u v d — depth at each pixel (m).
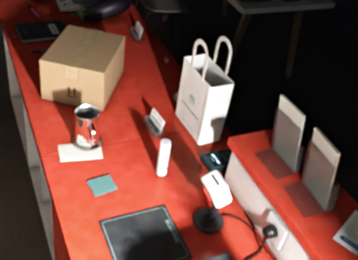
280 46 4.305
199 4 4.814
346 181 2.929
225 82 1.548
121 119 1.669
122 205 1.350
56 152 1.487
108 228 1.274
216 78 1.595
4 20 2.128
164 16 4.337
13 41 1.992
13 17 2.163
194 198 1.412
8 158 2.676
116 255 1.209
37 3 2.313
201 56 1.625
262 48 4.222
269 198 1.225
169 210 1.360
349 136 3.320
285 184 1.249
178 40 4.118
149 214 1.334
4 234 2.265
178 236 1.286
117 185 1.410
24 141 2.435
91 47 1.709
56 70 1.608
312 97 3.671
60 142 1.527
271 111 3.434
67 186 1.379
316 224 1.149
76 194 1.359
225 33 4.360
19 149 2.747
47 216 2.070
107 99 1.727
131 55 2.038
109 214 1.317
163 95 1.827
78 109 1.483
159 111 1.739
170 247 1.253
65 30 1.784
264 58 4.075
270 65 3.989
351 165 3.063
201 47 4.074
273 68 3.955
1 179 2.542
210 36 4.267
